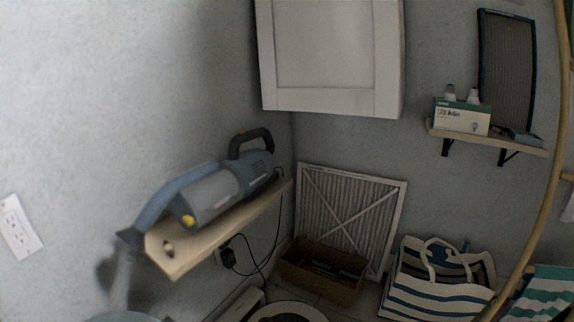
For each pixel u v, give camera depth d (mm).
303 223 1005
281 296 825
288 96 611
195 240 402
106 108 330
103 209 348
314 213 952
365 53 460
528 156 420
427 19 492
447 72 520
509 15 300
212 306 652
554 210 366
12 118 176
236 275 745
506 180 491
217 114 570
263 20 561
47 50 206
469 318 454
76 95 276
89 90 295
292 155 950
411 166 687
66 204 281
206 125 546
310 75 559
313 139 876
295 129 907
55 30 206
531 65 314
